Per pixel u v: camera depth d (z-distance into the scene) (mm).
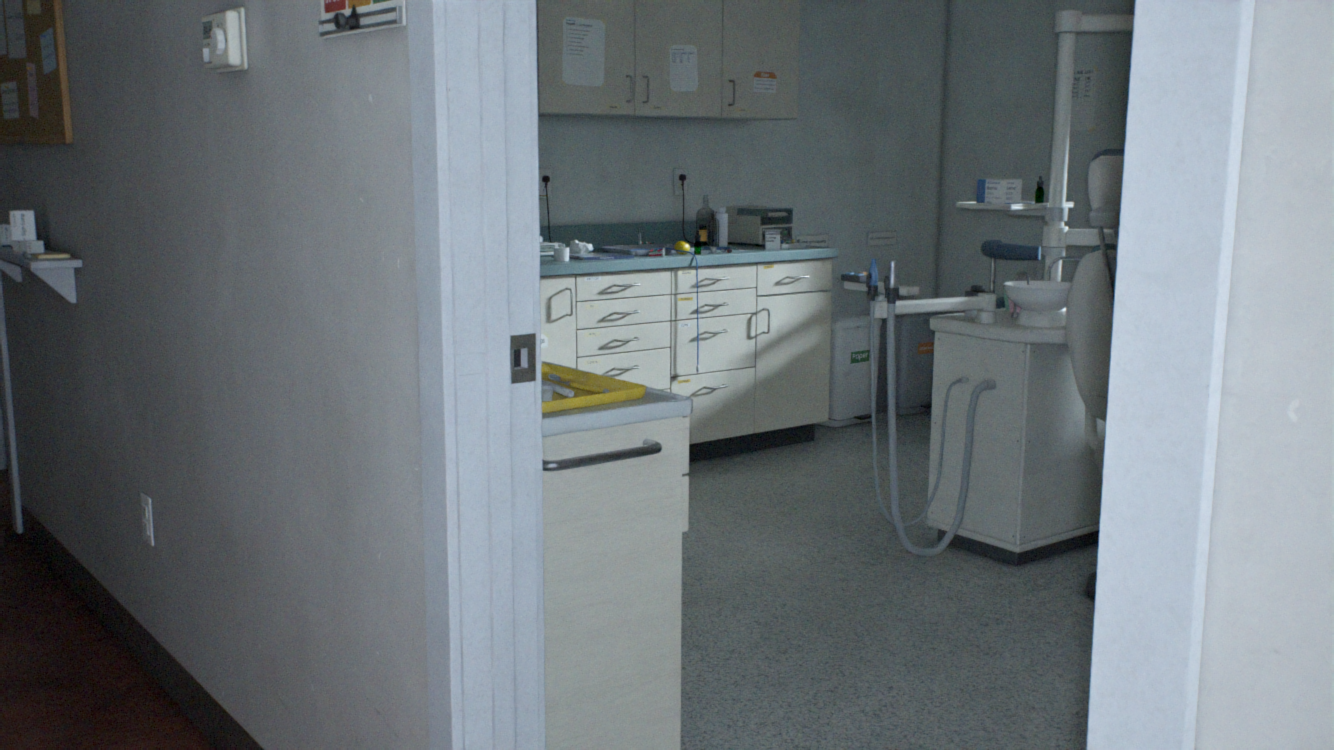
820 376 5557
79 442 3540
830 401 5973
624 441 2228
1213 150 832
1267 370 836
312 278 2106
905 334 6196
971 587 3803
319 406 2139
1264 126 822
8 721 2905
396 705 2008
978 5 6365
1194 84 838
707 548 4158
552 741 2226
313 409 2161
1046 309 3894
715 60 5273
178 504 2848
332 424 2102
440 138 1680
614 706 2299
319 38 1984
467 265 1721
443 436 1750
